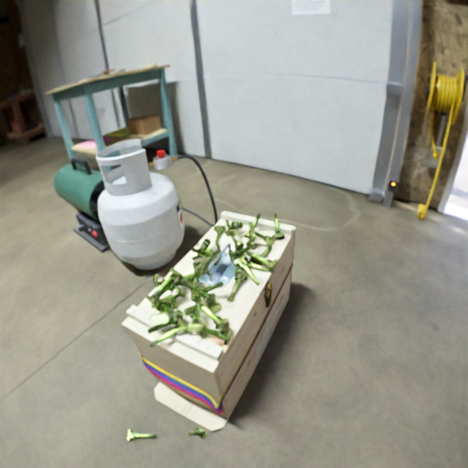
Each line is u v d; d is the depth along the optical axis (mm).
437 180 1155
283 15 1116
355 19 941
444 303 757
